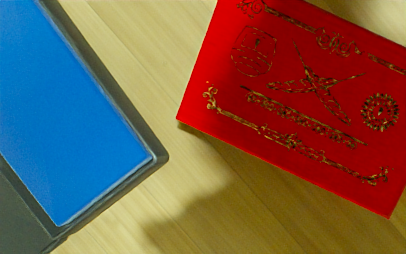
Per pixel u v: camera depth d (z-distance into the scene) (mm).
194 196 226
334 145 184
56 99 211
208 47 183
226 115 187
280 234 224
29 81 211
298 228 222
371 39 174
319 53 177
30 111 213
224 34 181
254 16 178
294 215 221
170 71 215
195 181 224
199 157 222
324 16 174
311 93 181
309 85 180
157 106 219
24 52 208
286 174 218
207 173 223
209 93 186
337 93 179
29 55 208
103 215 235
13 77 211
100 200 229
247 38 180
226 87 185
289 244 224
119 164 213
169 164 224
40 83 210
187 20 209
